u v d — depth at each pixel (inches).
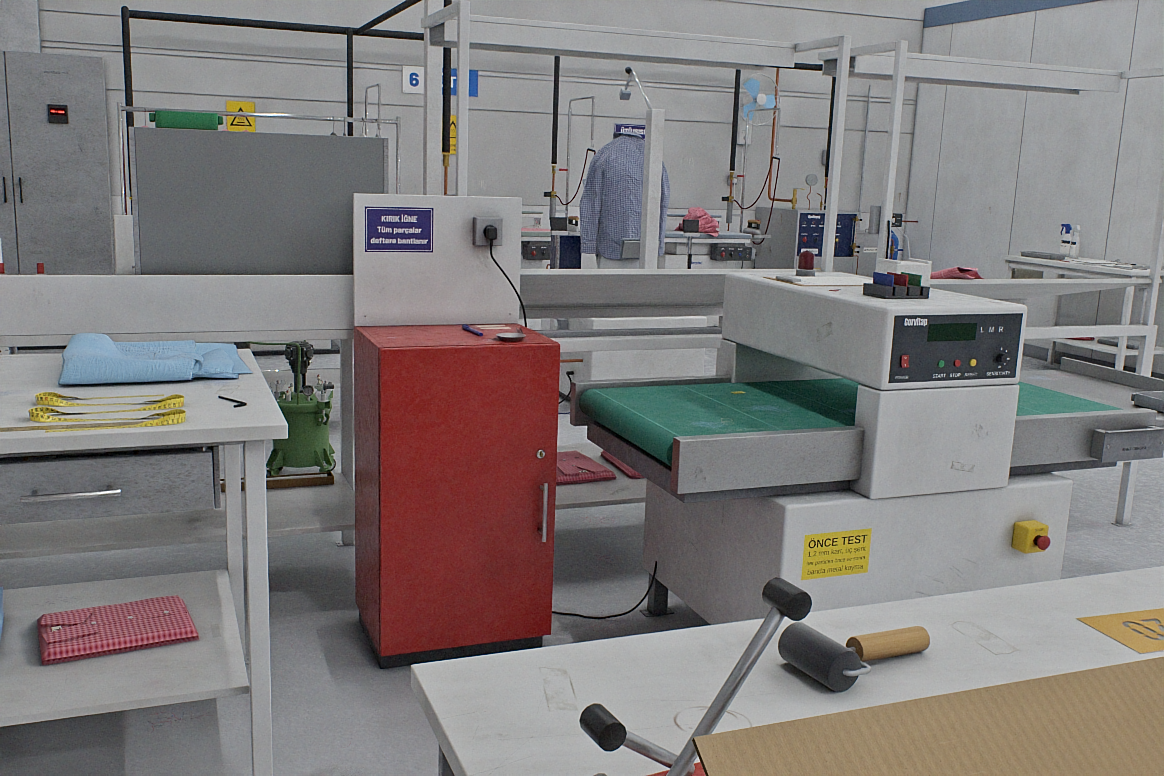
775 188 350.97
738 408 119.20
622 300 167.95
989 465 113.84
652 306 173.91
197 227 121.70
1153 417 123.75
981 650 48.50
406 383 113.26
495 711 41.52
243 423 85.01
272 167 123.28
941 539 114.03
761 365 135.50
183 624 101.39
